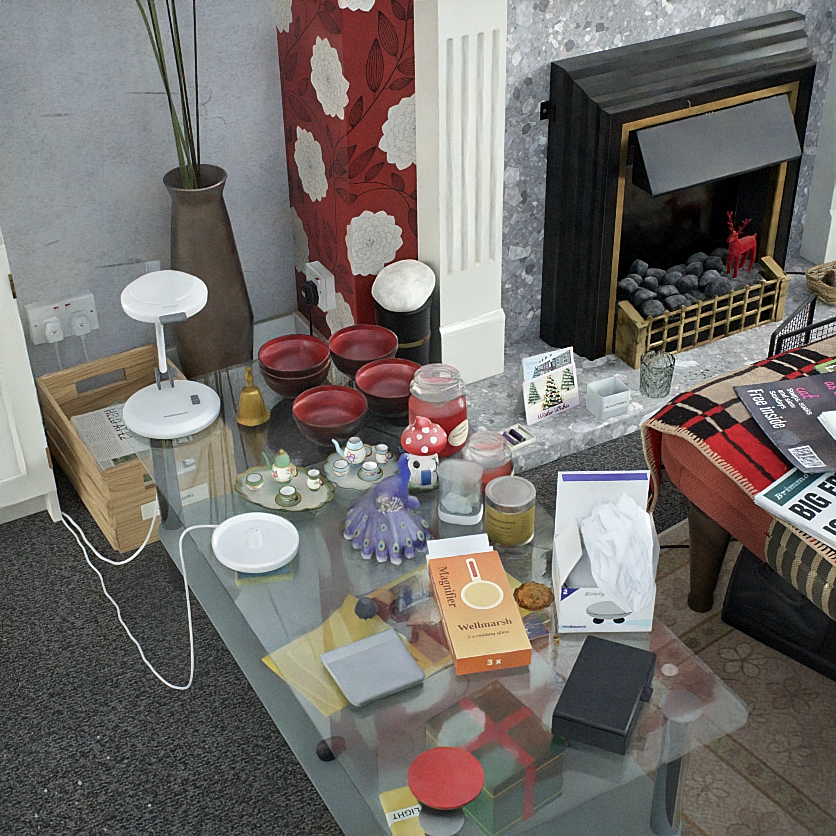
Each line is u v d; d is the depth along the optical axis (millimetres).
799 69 2930
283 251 3090
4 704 2272
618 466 2809
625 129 2772
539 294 3086
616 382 2899
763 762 2132
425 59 2591
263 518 2030
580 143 2805
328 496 2076
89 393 2839
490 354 2978
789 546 1939
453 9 2508
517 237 2967
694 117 2847
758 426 2089
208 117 2829
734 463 2033
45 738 2207
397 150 2719
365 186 2724
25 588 2518
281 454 2082
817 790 2084
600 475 1804
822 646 2250
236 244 3018
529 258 3016
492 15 2557
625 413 2881
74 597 2495
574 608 1800
